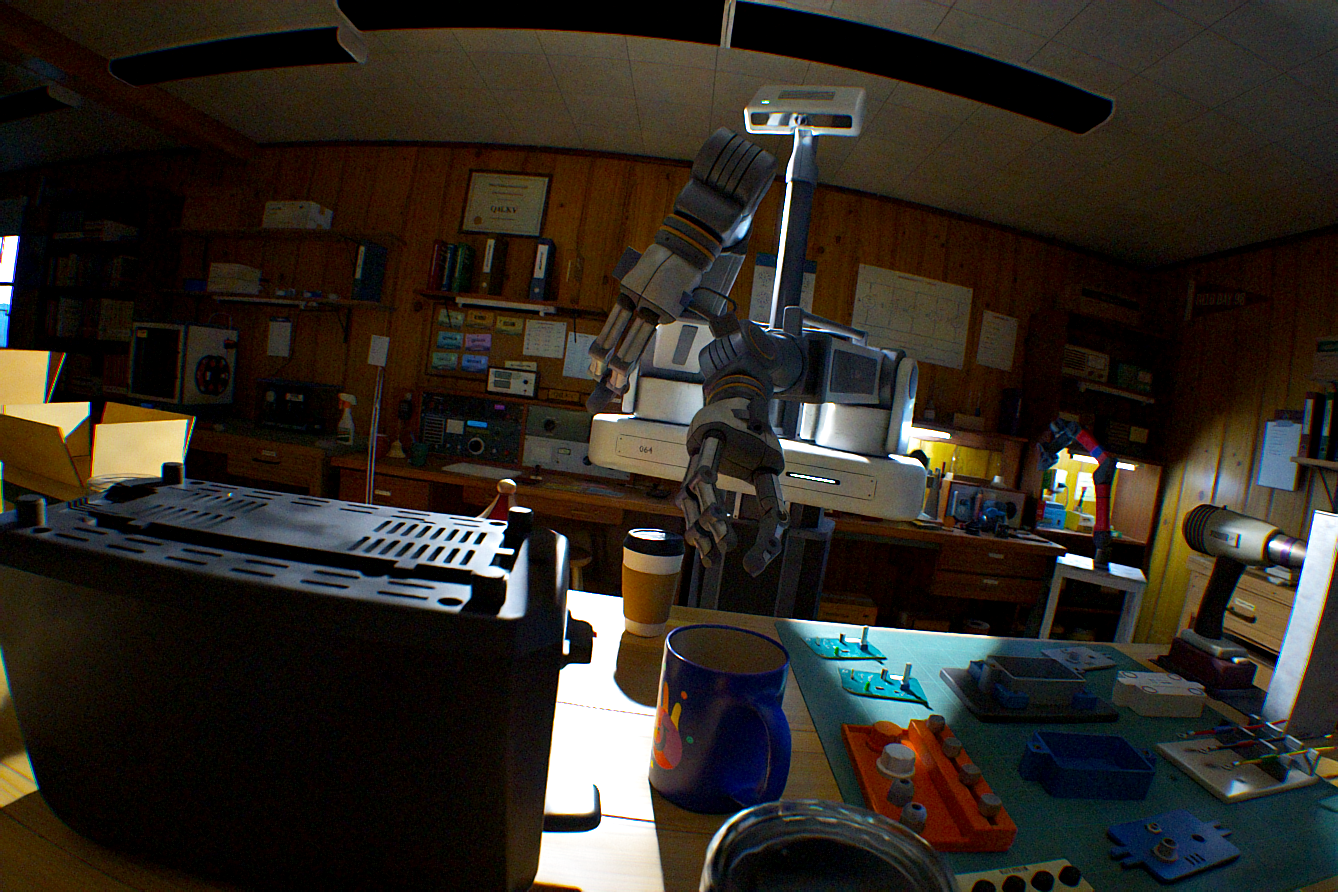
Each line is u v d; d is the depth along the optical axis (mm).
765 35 1541
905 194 2782
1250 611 1467
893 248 2910
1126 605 2359
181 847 198
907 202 2855
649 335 539
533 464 2676
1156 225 2326
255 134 2594
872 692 560
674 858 314
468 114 2433
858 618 2600
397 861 216
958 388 2994
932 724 454
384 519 296
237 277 2604
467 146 2770
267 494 311
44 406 529
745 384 578
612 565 2980
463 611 207
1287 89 1111
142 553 187
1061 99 1519
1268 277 2062
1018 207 2603
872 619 2598
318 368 2901
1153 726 511
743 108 2177
